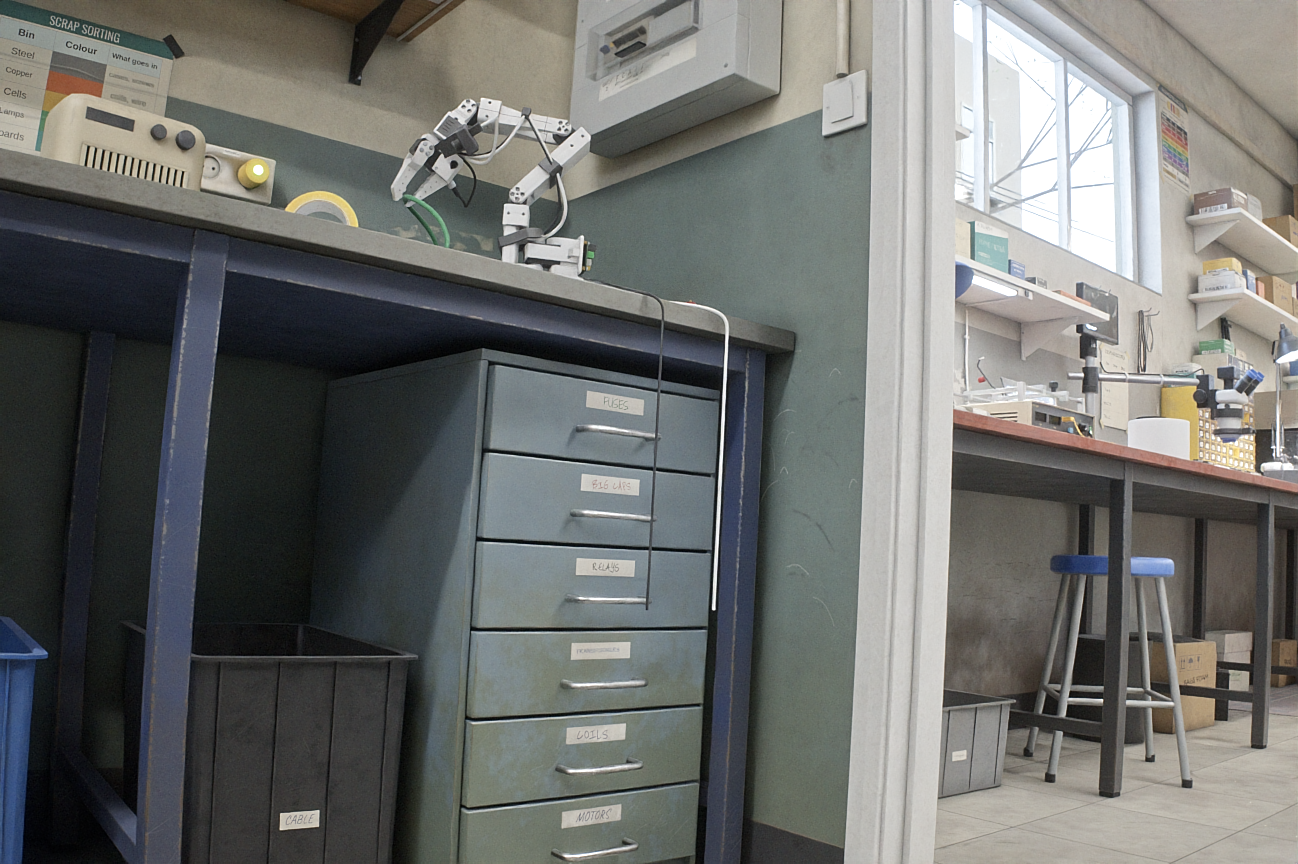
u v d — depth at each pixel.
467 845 1.290
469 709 1.314
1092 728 2.309
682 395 1.589
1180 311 4.105
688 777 1.526
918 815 1.415
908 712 1.428
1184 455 2.545
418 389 1.488
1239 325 4.528
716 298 1.776
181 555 1.058
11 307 1.366
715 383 1.754
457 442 1.382
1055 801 2.211
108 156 1.370
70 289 1.235
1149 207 4.071
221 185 1.685
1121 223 4.116
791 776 1.526
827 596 1.515
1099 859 1.763
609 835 1.430
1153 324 3.931
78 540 1.496
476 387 1.359
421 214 1.976
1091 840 1.891
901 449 1.443
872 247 1.504
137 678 1.371
